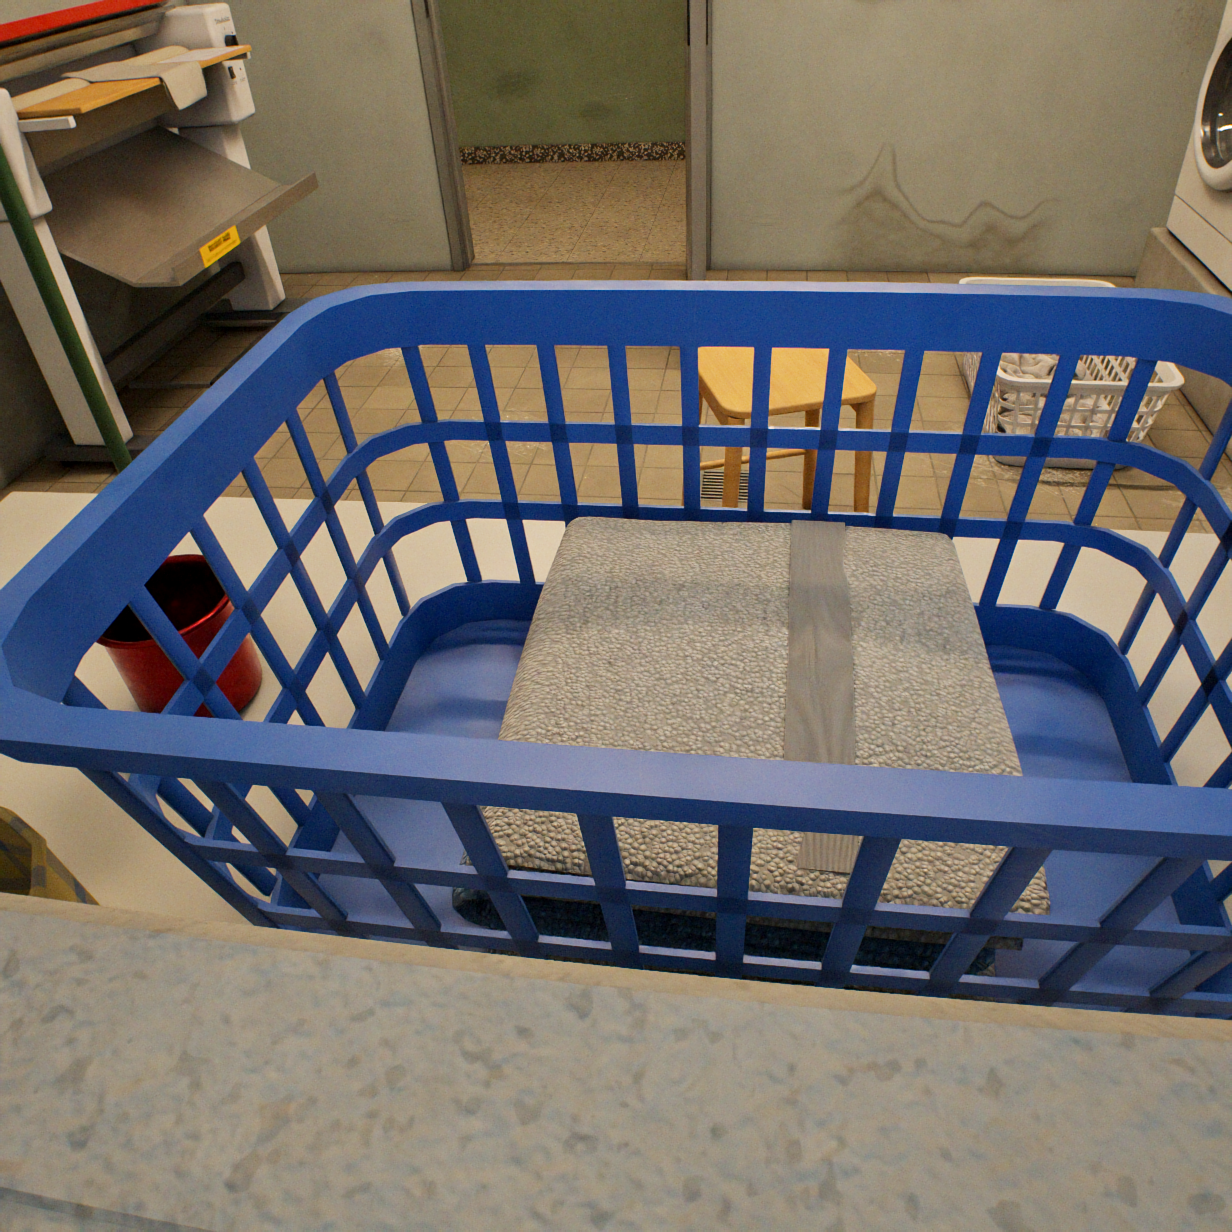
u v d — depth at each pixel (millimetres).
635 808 239
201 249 2335
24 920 60
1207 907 412
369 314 523
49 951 58
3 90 1981
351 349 523
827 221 3381
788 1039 52
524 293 513
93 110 2278
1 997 56
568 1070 51
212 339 3289
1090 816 221
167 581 581
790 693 413
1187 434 2439
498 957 59
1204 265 2593
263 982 56
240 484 2475
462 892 397
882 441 528
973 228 3320
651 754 244
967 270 3420
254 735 256
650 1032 53
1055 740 521
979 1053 50
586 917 397
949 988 331
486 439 564
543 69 4712
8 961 58
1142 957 417
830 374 512
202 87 2433
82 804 525
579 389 2809
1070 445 513
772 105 3155
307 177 2854
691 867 352
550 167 4915
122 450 2134
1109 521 2144
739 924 311
